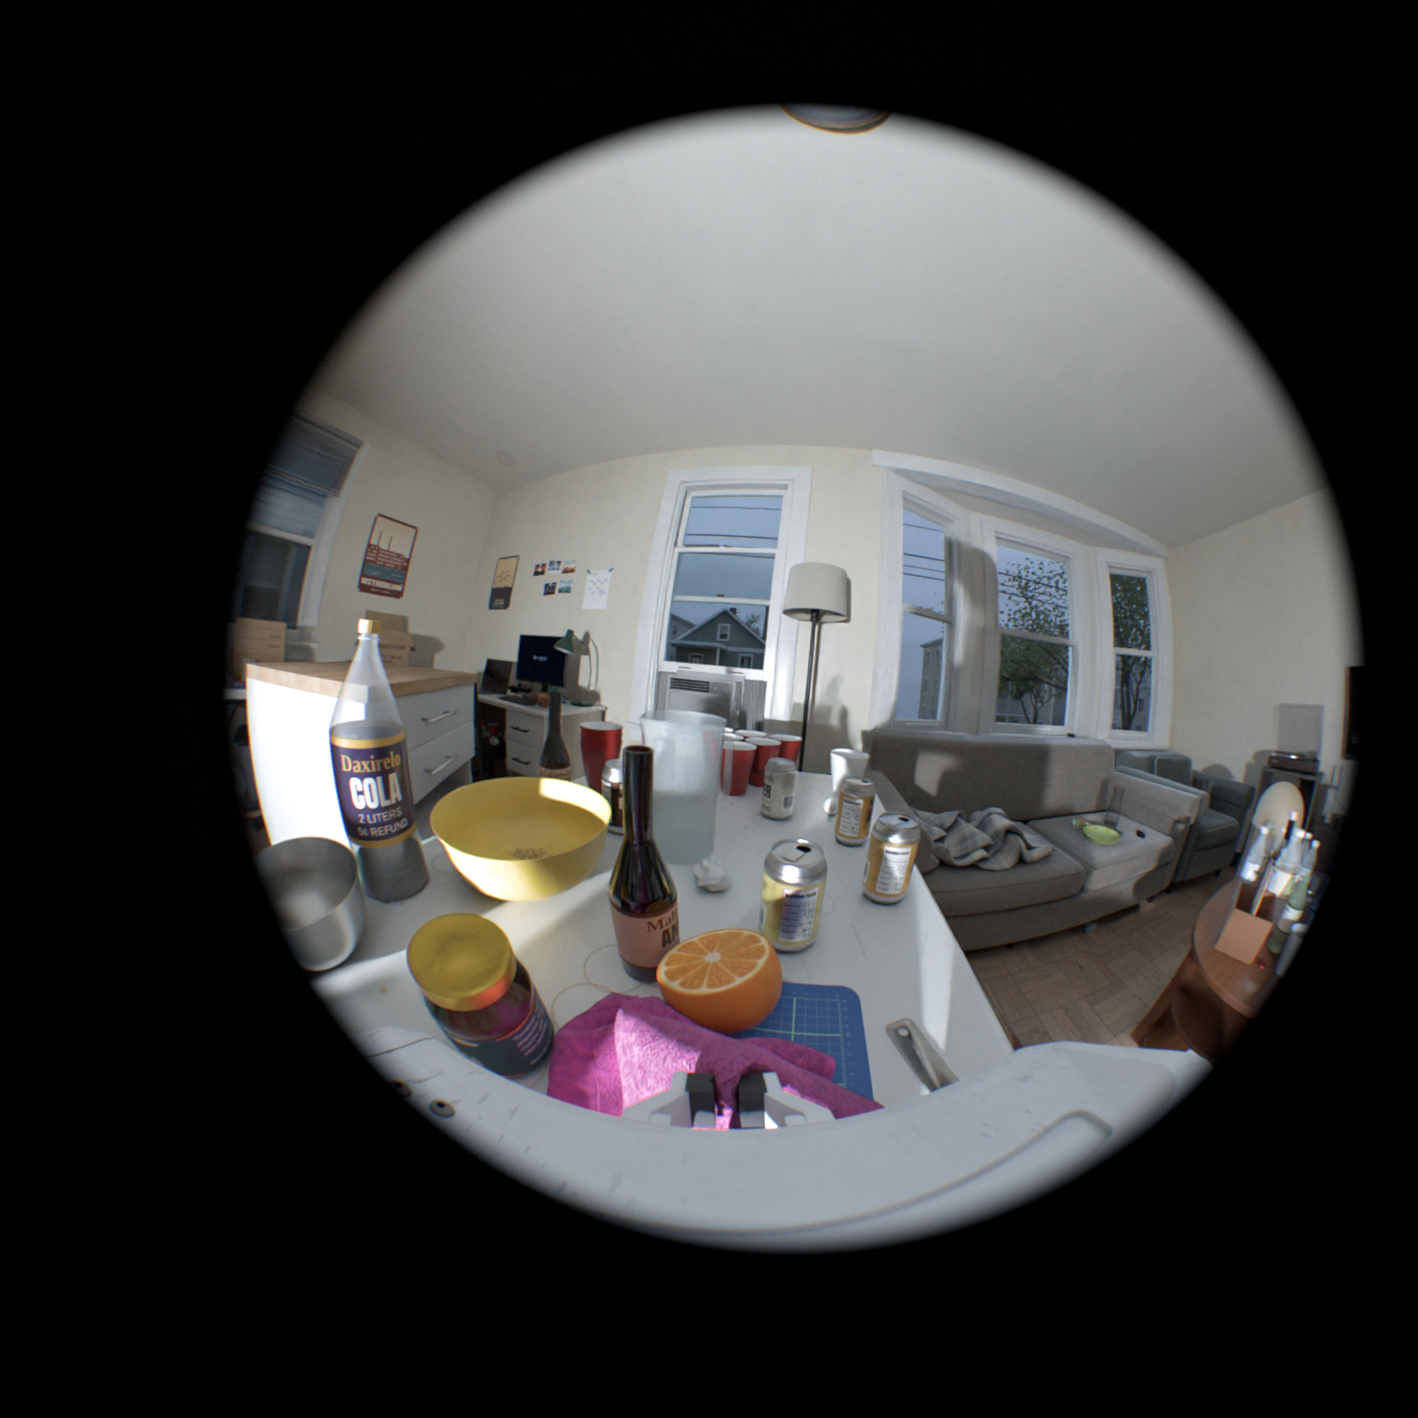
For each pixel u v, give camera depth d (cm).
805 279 66.1
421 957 5.8
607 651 193.1
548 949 19.1
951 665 207.8
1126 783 118.8
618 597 193.4
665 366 114.4
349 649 84.9
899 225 34.0
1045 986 59.2
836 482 184.1
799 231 42.5
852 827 52.5
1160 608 164.8
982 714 209.2
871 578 181.5
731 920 31.3
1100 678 199.9
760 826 58.7
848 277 63.1
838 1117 5.8
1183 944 38.7
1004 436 136.5
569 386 113.0
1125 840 86.0
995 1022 14.7
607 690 192.6
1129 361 45.7
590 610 195.0
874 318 82.8
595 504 197.4
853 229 39.5
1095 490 146.3
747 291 72.6
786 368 120.0
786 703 181.7
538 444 158.3
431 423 88.3
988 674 209.4
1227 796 71.0
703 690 177.8
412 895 14.4
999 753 145.4
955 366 99.2
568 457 183.2
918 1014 17.8
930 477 182.4
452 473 146.3
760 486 191.6
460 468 151.8
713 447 191.1
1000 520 211.8
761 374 124.9
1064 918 77.1
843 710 181.2
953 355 92.8
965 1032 14.5
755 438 181.6
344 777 10.1
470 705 90.3
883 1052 14.1
